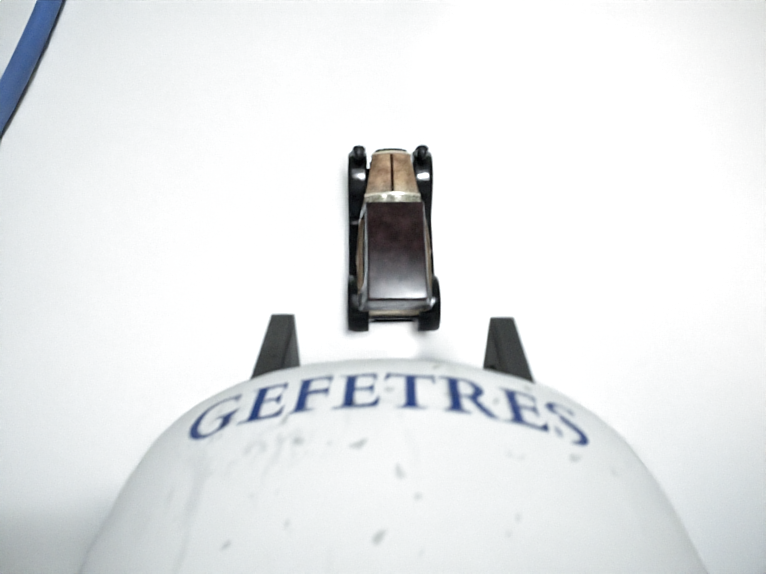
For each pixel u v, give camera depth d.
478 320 0.144
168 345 0.141
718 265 0.151
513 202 0.157
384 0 0.183
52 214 0.153
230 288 0.146
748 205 0.157
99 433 0.133
